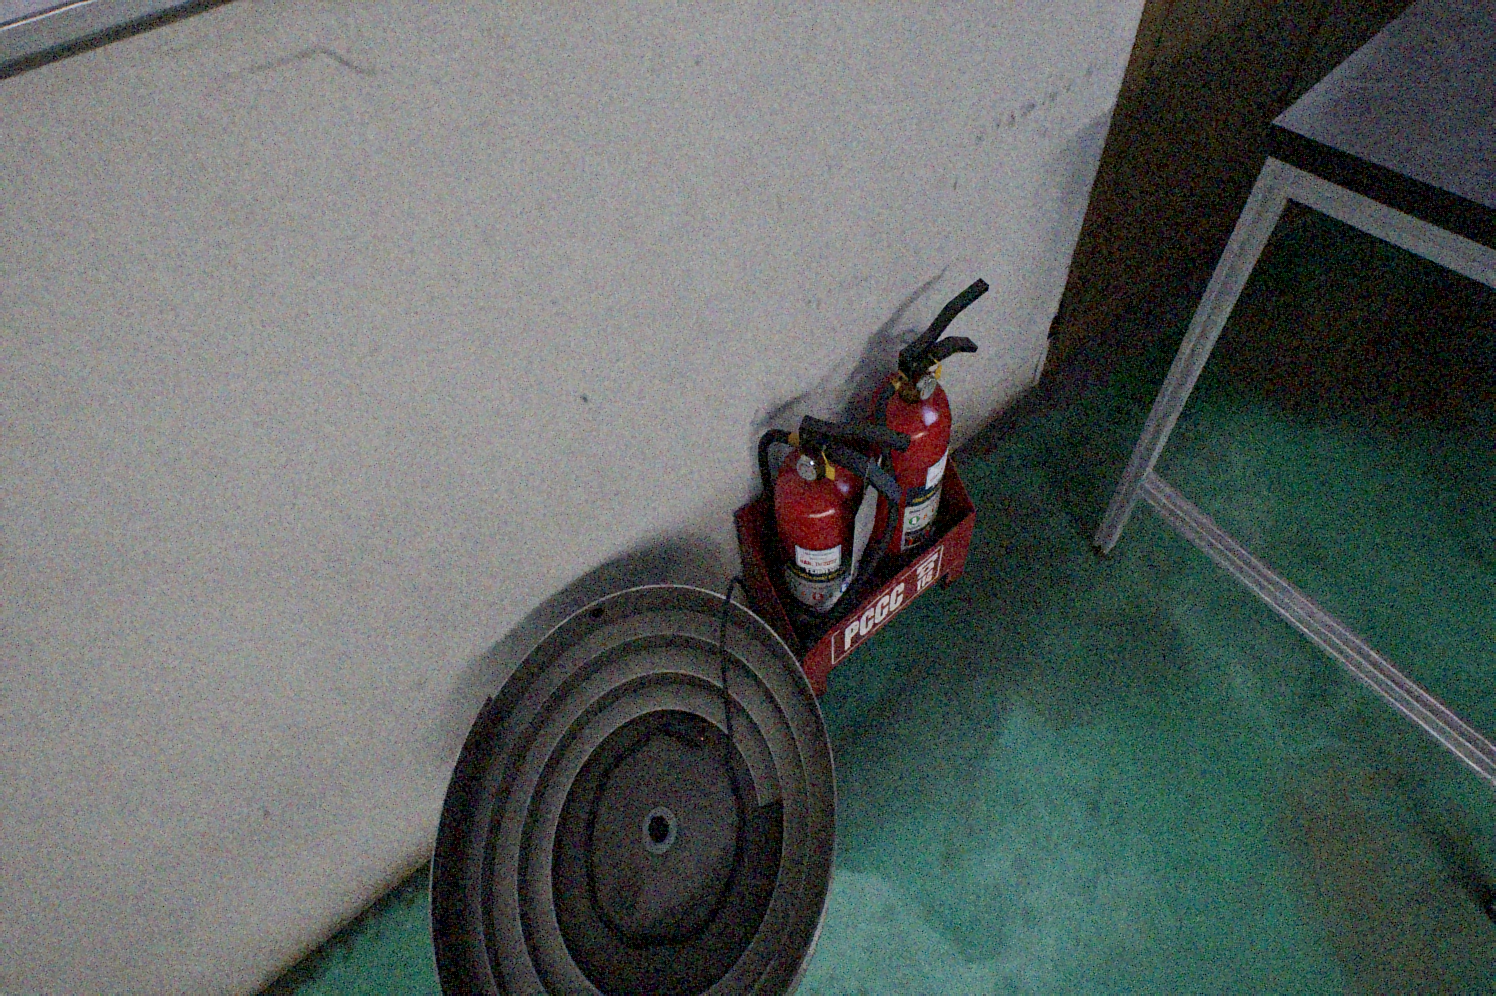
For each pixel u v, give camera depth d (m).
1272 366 1.530
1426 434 1.389
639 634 0.939
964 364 1.325
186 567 0.653
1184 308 1.658
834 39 0.752
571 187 0.669
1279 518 1.328
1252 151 1.601
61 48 0.434
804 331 0.993
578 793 0.903
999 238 1.157
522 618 0.974
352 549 0.748
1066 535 1.364
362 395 0.660
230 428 0.607
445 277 0.645
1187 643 1.218
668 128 0.695
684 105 0.691
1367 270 1.650
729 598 0.885
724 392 0.964
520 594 0.945
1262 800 1.072
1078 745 1.147
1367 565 1.257
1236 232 0.854
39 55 0.431
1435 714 0.909
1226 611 1.241
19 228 0.467
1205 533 1.087
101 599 0.626
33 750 0.668
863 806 1.137
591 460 0.885
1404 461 1.362
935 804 1.125
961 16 0.841
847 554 1.035
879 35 0.785
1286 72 1.478
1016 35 0.915
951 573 1.298
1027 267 1.264
